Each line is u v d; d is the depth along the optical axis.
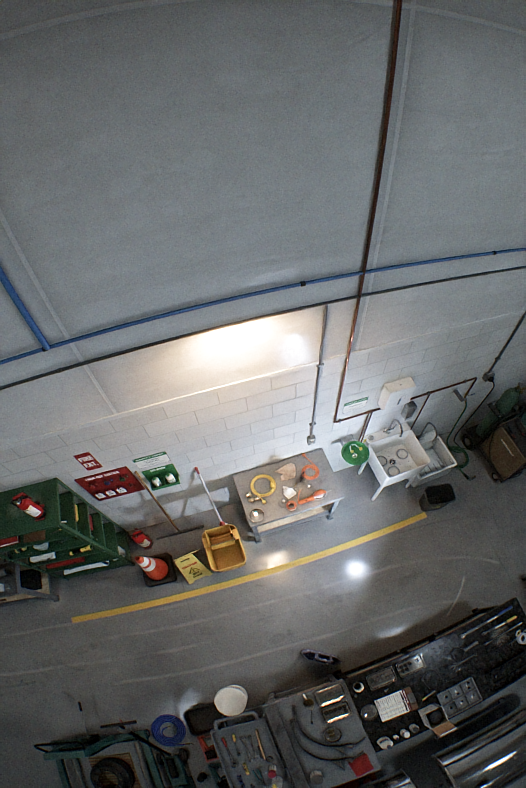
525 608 3.629
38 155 1.166
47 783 2.453
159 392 2.558
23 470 2.750
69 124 1.120
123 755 2.772
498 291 2.850
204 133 1.333
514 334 3.487
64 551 3.432
